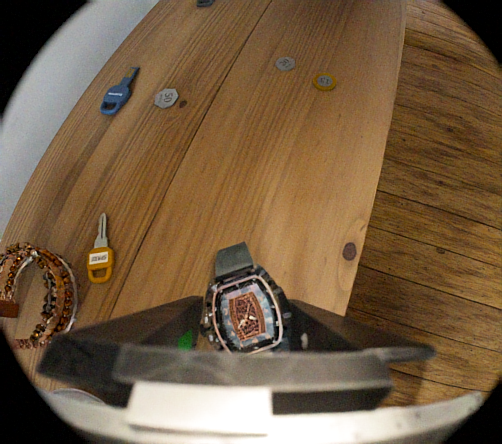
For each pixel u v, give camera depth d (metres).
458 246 0.938
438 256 0.935
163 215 0.206
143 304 0.185
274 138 0.219
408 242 0.962
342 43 0.250
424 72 1.214
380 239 0.975
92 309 0.187
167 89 0.246
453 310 0.869
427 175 1.038
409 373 0.822
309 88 0.233
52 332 0.166
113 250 0.199
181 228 0.201
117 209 0.212
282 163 0.211
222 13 0.283
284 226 0.194
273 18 0.271
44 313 0.153
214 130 0.227
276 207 0.200
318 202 0.198
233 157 0.217
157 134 0.232
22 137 0.234
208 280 0.187
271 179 0.207
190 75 0.252
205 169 0.216
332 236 0.189
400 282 0.920
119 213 0.210
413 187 1.028
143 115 0.241
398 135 1.108
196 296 0.135
